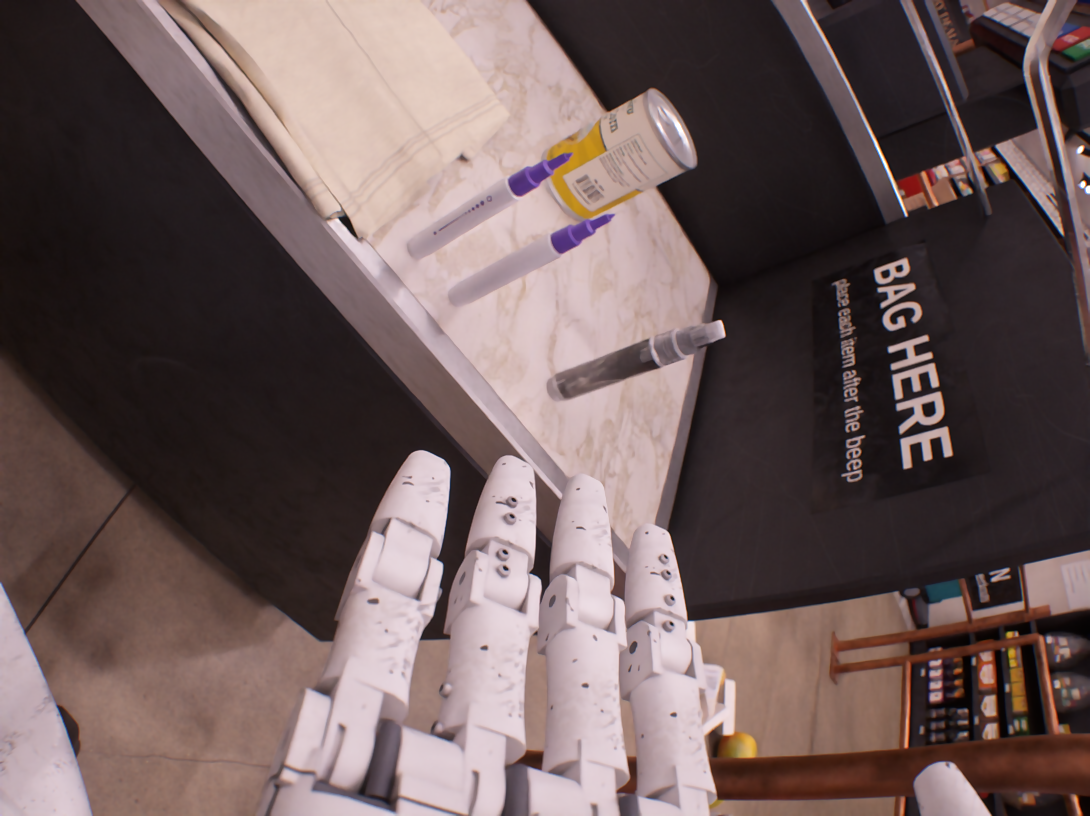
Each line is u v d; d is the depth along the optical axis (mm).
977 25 754
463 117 453
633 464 525
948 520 379
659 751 108
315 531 578
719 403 637
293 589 705
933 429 440
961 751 396
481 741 89
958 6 4867
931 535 381
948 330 498
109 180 352
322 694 89
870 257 651
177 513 680
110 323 463
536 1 631
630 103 489
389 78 395
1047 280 452
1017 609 4147
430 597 107
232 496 592
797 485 494
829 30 614
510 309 451
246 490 571
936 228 608
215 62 285
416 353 375
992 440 395
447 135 430
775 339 656
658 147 479
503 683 101
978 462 392
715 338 387
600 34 639
